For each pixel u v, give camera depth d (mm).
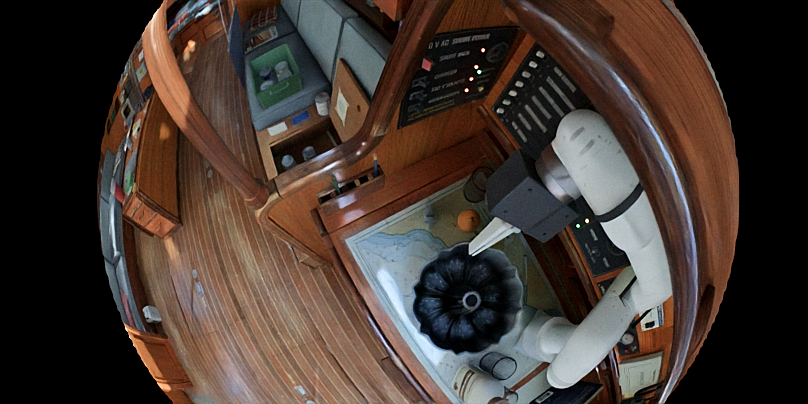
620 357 425
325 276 1400
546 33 94
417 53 347
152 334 616
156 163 972
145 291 947
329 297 1363
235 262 1324
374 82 951
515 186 306
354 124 1133
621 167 194
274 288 1323
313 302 1337
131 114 816
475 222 669
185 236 1286
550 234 356
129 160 667
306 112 1311
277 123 1324
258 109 1208
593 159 214
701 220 71
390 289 636
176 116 176
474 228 675
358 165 596
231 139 1590
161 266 1131
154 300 973
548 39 95
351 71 1055
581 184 233
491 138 788
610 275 455
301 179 498
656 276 194
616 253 423
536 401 525
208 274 1249
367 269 645
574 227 522
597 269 486
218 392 882
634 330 382
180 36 1546
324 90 1332
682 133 74
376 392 1191
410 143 638
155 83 108
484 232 414
